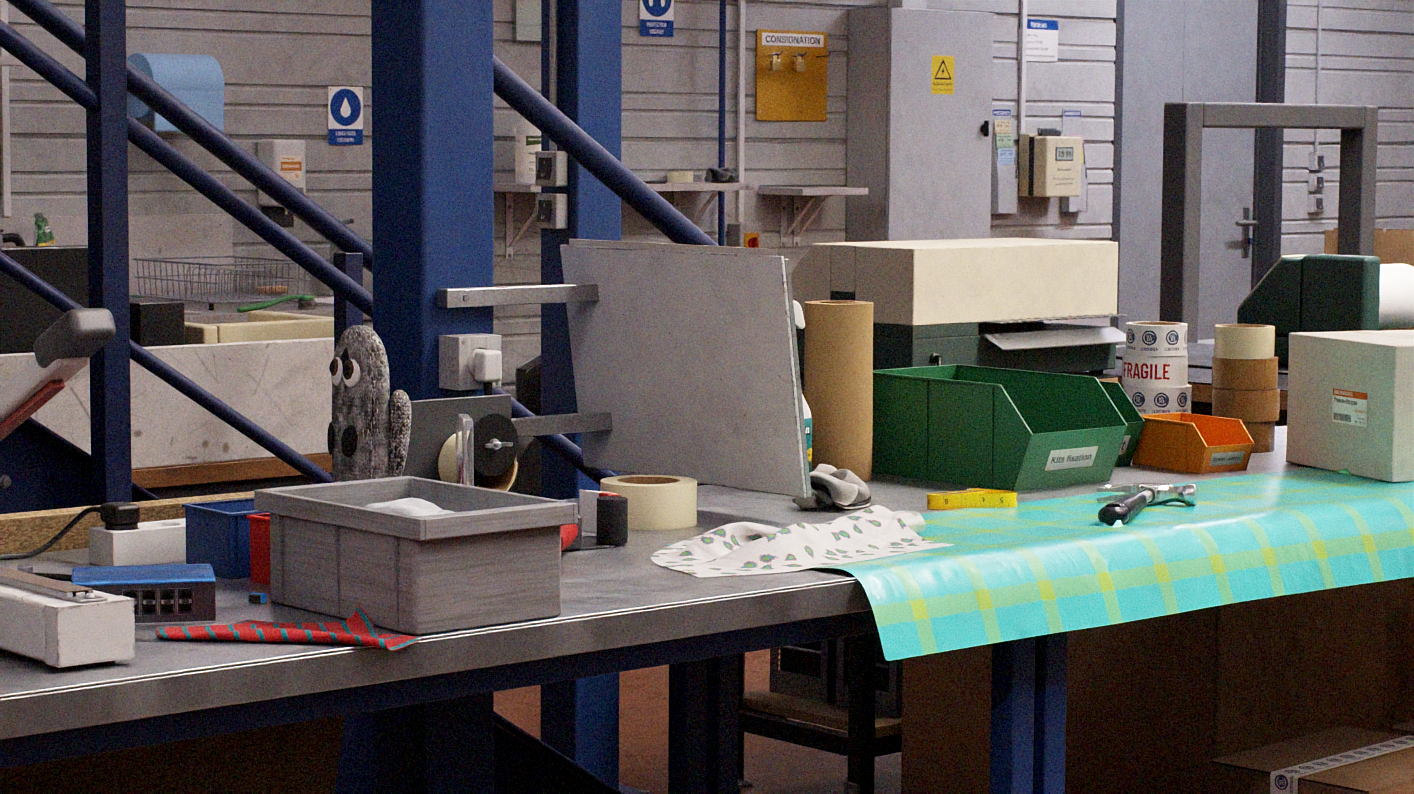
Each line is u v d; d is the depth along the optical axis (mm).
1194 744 5010
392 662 2783
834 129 9569
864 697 5597
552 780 4369
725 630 3077
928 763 5506
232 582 3140
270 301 7477
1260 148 11236
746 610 3095
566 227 5668
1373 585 5261
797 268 5835
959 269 5674
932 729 5492
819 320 4063
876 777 6072
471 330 3765
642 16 8967
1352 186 8285
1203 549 3584
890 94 9440
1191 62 10945
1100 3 10424
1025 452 3973
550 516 2889
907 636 3206
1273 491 4006
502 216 8661
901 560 3298
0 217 7536
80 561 3286
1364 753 4522
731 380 3699
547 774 4362
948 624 3252
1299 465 4342
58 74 3630
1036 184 10128
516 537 2882
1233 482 4113
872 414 4110
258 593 3004
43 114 7608
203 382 5302
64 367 2626
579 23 5620
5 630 2673
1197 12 10947
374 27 3755
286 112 8117
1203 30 10980
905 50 9470
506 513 2851
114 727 2643
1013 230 10200
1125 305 10790
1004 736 3487
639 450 3871
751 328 3649
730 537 3373
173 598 2868
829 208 9581
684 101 9115
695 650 3123
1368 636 5261
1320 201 11344
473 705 3813
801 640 3230
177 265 7566
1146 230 10840
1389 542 3833
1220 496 3947
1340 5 11394
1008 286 5774
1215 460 4230
